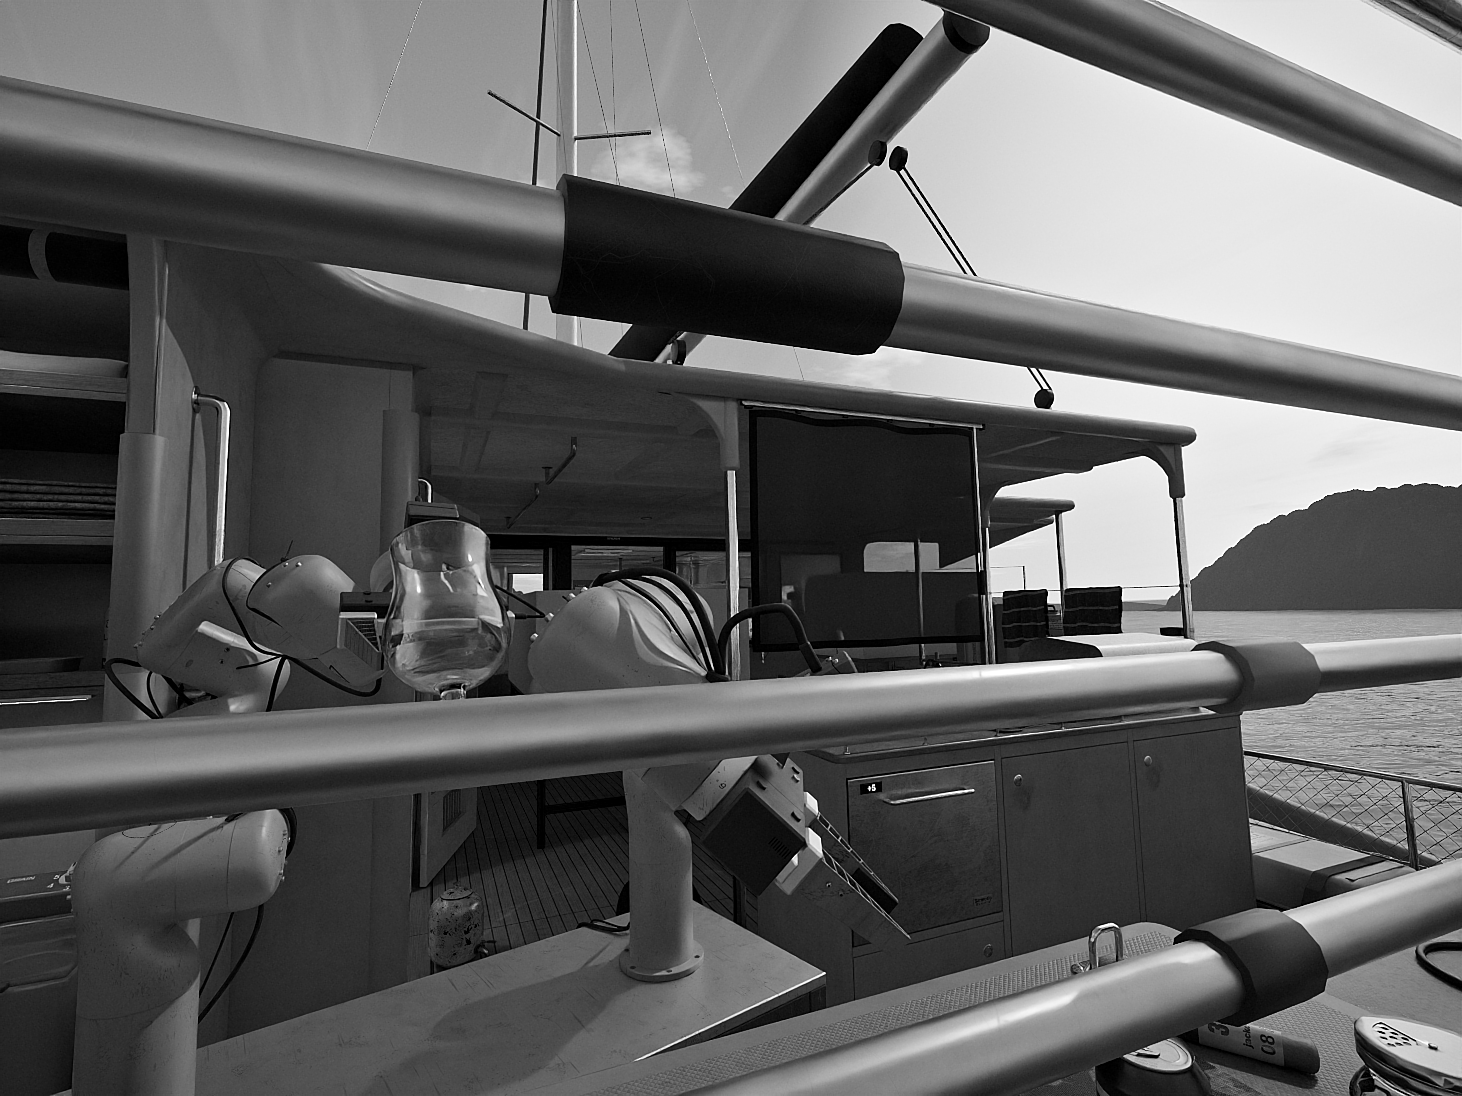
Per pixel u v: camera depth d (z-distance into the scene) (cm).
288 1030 90.4
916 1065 23.8
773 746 23.0
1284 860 255.3
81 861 68.2
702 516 579.6
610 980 101.0
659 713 21.4
